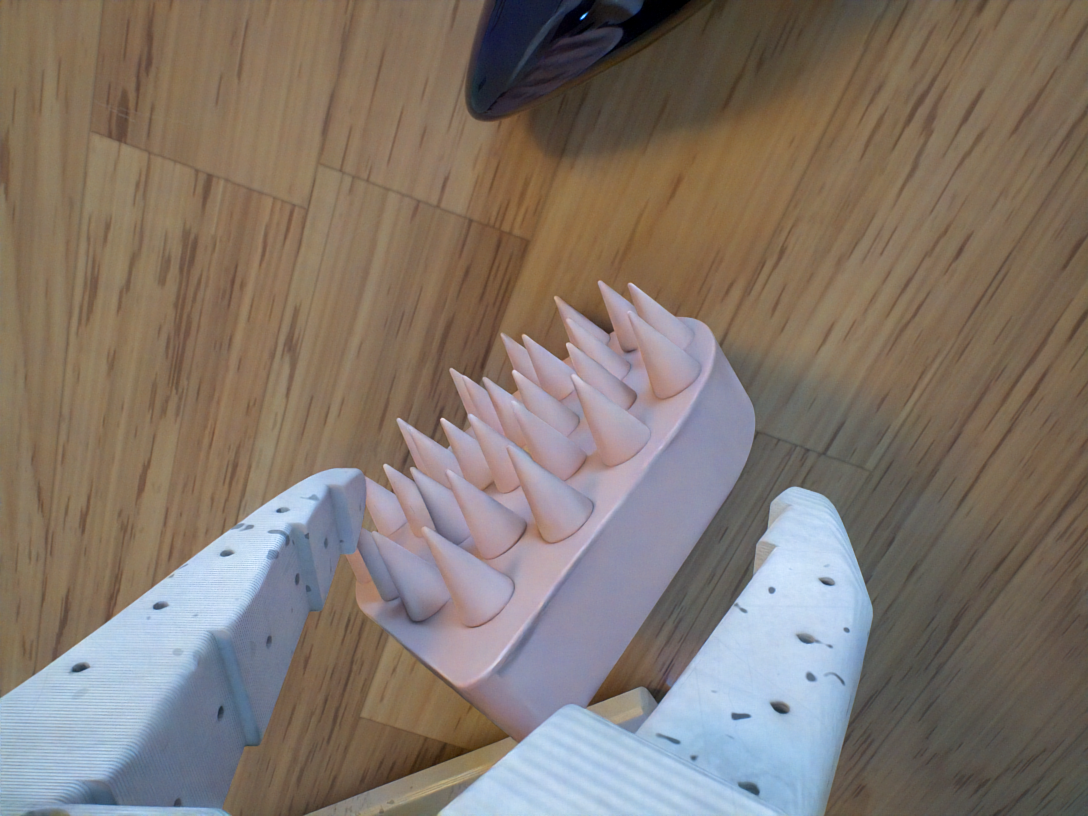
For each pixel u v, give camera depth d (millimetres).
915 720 208
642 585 104
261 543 98
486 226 159
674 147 151
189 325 172
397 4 143
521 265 162
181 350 175
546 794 51
